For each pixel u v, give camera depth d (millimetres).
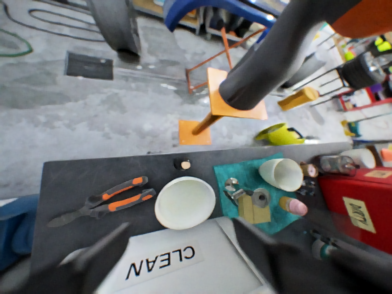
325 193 389
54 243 174
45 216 177
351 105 2422
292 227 326
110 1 772
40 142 837
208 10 1413
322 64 1507
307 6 192
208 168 283
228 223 235
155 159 248
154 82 1243
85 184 201
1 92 830
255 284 124
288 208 298
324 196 393
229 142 1386
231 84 380
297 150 410
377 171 397
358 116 2830
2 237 385
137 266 147
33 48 954
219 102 430
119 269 144
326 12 191
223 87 413
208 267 144
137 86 1171
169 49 1409
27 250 422
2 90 834
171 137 1166
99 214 181
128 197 217
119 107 1068
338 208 363
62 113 918
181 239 193
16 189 748
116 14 818
